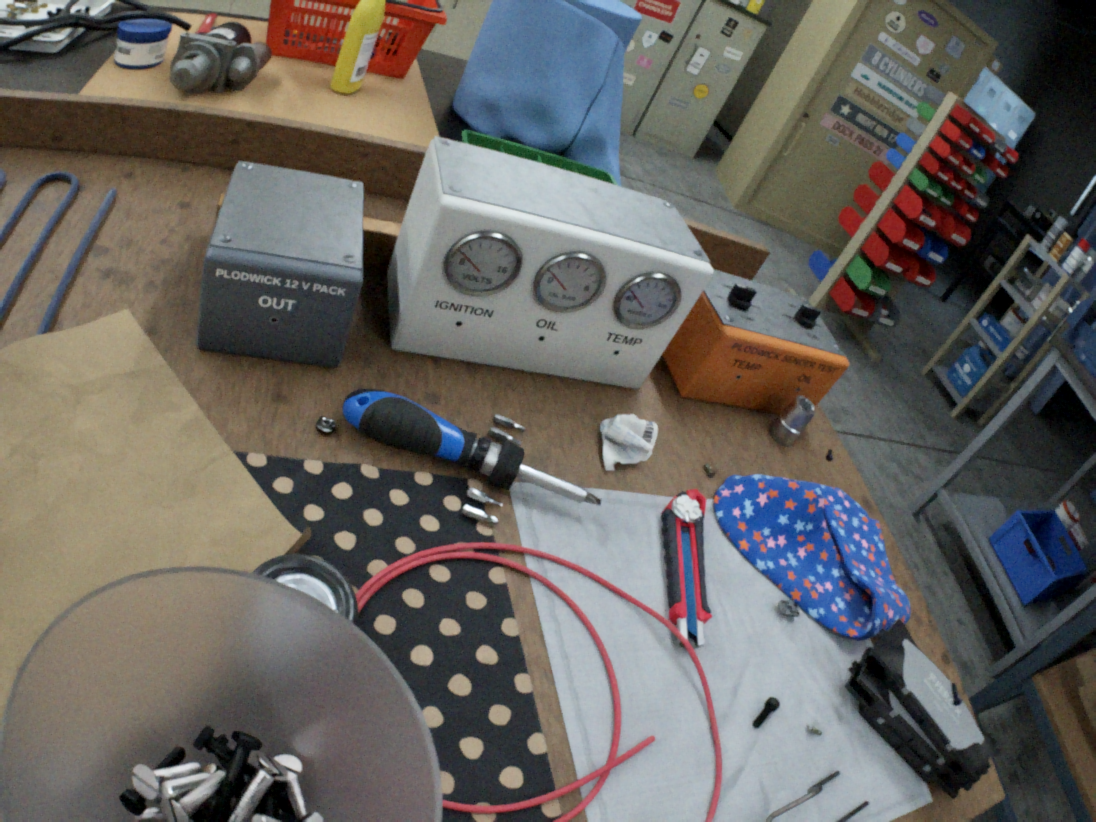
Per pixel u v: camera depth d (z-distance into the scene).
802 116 3.554
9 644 0.272
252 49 0.937
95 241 0.496
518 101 1.118
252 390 0.464
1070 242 2.628
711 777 0.391
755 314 0.655
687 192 3.812
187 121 0.590
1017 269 5.906
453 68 1.418
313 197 0.502
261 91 1.007
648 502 0.542
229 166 0.640
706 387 0.654
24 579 0.300
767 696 0.451
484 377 0.570
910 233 2.783
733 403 0.681
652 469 0.573
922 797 0.429
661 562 0.503
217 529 0.380
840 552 0.569
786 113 3.572
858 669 0.479
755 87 4.836
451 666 0.383
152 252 0.516
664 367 0.687
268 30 1.088
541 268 0.515
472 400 0.546
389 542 0.425
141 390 0.422
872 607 0.517
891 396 3.063
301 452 0.446
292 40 1.160
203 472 0.402
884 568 0.591
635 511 0.530
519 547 0.458
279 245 0.445
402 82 1.237
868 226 2.835
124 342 0.442
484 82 1.137
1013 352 2.933
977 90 4.843
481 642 0.402
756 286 0.704
